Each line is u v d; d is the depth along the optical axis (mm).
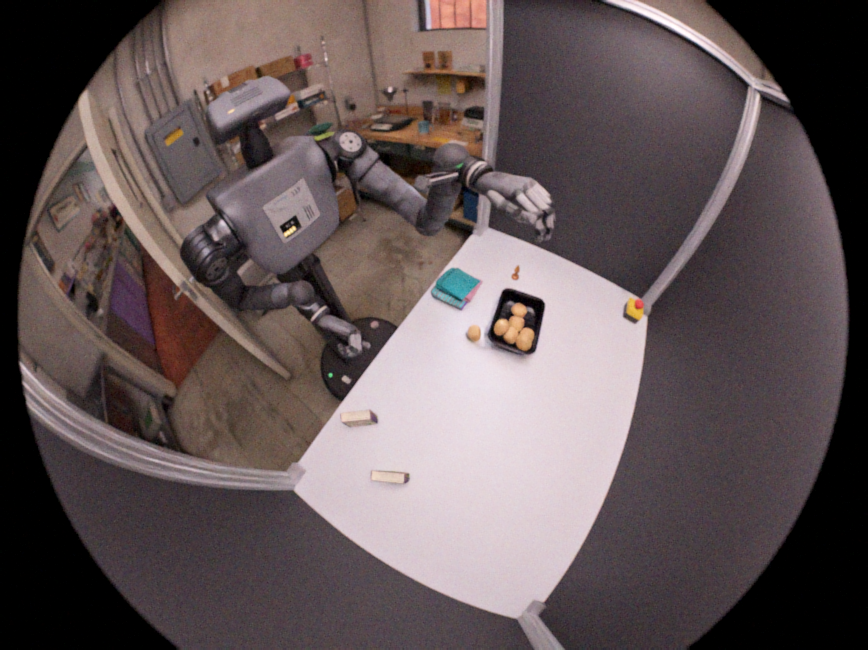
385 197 675
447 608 342
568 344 791
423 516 550
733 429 202
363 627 187
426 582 440
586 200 745
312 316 608
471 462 625
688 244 548
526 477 589
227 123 273
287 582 210
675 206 530
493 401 712
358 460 636
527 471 597
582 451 606
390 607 278
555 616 275
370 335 1477
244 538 243
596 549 383
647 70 283
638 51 251
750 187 219
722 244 380
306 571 271
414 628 229
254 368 1664
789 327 111
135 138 492
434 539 513
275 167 437
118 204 330
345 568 354
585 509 512
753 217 227
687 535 167
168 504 159
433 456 639
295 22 851
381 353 810
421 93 1829
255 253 512
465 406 710
